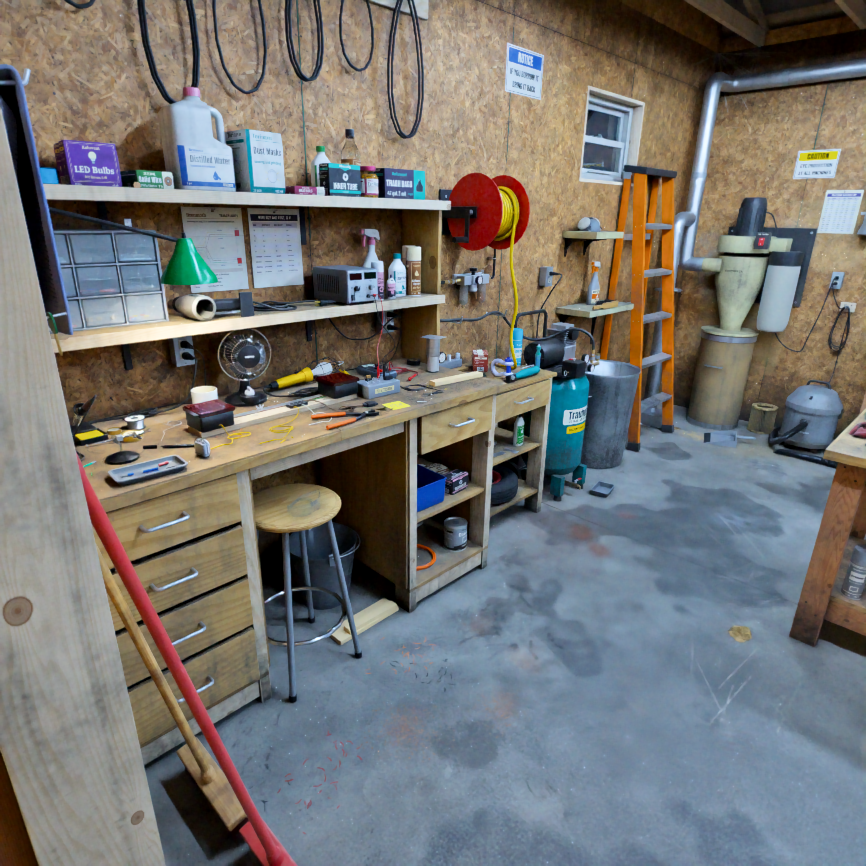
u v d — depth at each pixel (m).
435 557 2.567
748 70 4.203
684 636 2.299
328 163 2.023
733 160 4.406
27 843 0.825
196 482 1.544
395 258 2.398
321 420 1.933
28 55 1.553
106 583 1.225
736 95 4.291
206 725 1.112
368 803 1.627
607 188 3.711
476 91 2.713
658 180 4.034
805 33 3.927
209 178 1.768
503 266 3.179
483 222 2.596
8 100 0.803
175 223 1.924
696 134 4.386
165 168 1.775
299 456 1.825
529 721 1.900
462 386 2.346
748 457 4.054
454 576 2.579
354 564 2.742
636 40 3.519
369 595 2.520
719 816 1.605
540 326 3.577
